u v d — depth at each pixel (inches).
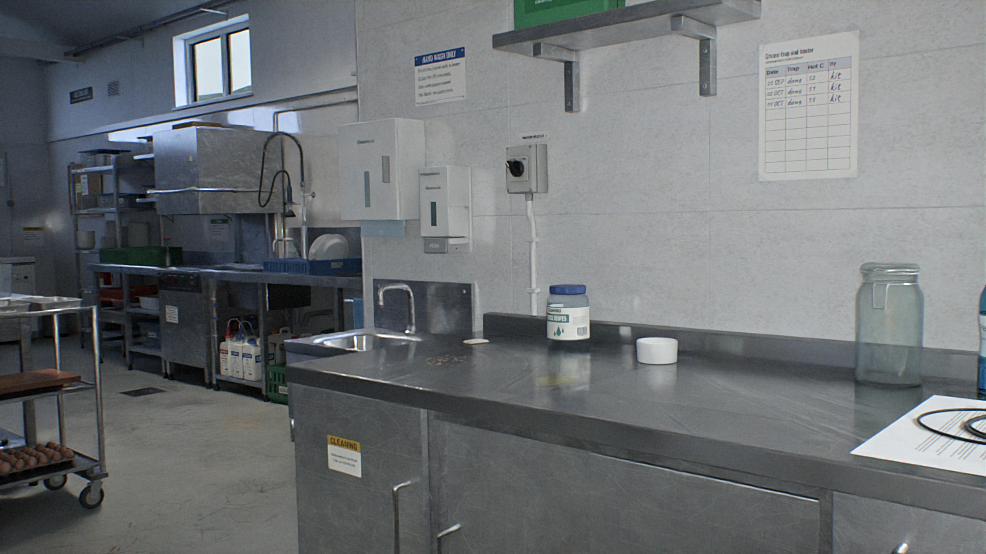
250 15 257.57
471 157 94.68
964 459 41.87
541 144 86.49
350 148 101.08
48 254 368.39
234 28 272.21
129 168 291.95
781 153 70.88
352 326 188.81
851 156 67.12
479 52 92.78
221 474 155.31
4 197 354.21
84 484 150.91
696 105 75.96
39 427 194.06
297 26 242.32
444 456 63.84
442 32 96.31
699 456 47.15
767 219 72.28
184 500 141.19
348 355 77.68
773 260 72.18
